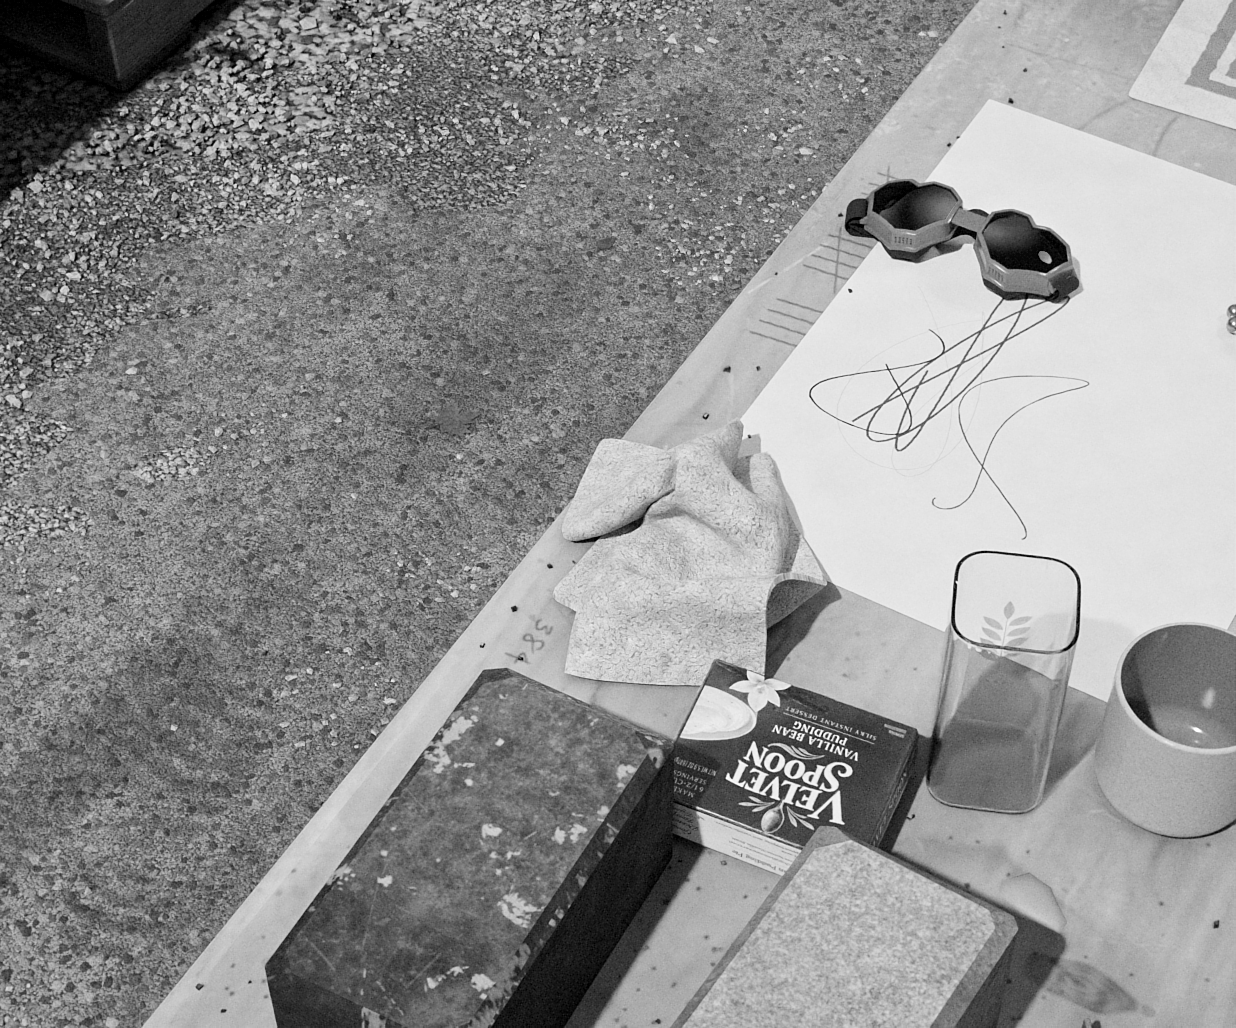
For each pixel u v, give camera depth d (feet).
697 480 4.212
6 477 7.937
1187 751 3.769
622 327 8.377
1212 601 4.303
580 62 9.339
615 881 3.703
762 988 3.419
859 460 4.531
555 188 8.859
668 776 3.753
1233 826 3.989
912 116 5.196
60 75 9.342
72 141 9.082
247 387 8.193
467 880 3.540
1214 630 3.929
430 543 7.730
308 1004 3.427
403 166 8.952
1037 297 4.820
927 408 4.619
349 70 9.328
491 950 3.462
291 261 8.607
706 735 3.959
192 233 8.717
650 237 8.682
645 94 9.213
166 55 9.380
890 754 3.945
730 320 4.783
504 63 9.351
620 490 4.308
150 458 7.988
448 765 3.676
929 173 5.073
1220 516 4.435
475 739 3.708
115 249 8.635
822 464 4.524
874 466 4.521
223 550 7.716
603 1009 3.768
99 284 8.539
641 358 8.279
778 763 3.925
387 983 3.427
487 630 4.269
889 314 4.789
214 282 8.535
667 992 3.787
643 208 8.785
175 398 8.162
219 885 6.885
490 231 8.706
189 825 7.021
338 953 3.459
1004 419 4.599
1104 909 3.885
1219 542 4.394
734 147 9.007
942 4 9.582
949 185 5.044
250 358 8.285
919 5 9.578
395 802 3.631
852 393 4.646
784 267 4.883
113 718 7.277
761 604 4.041
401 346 8.322
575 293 8.491
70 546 7.730
